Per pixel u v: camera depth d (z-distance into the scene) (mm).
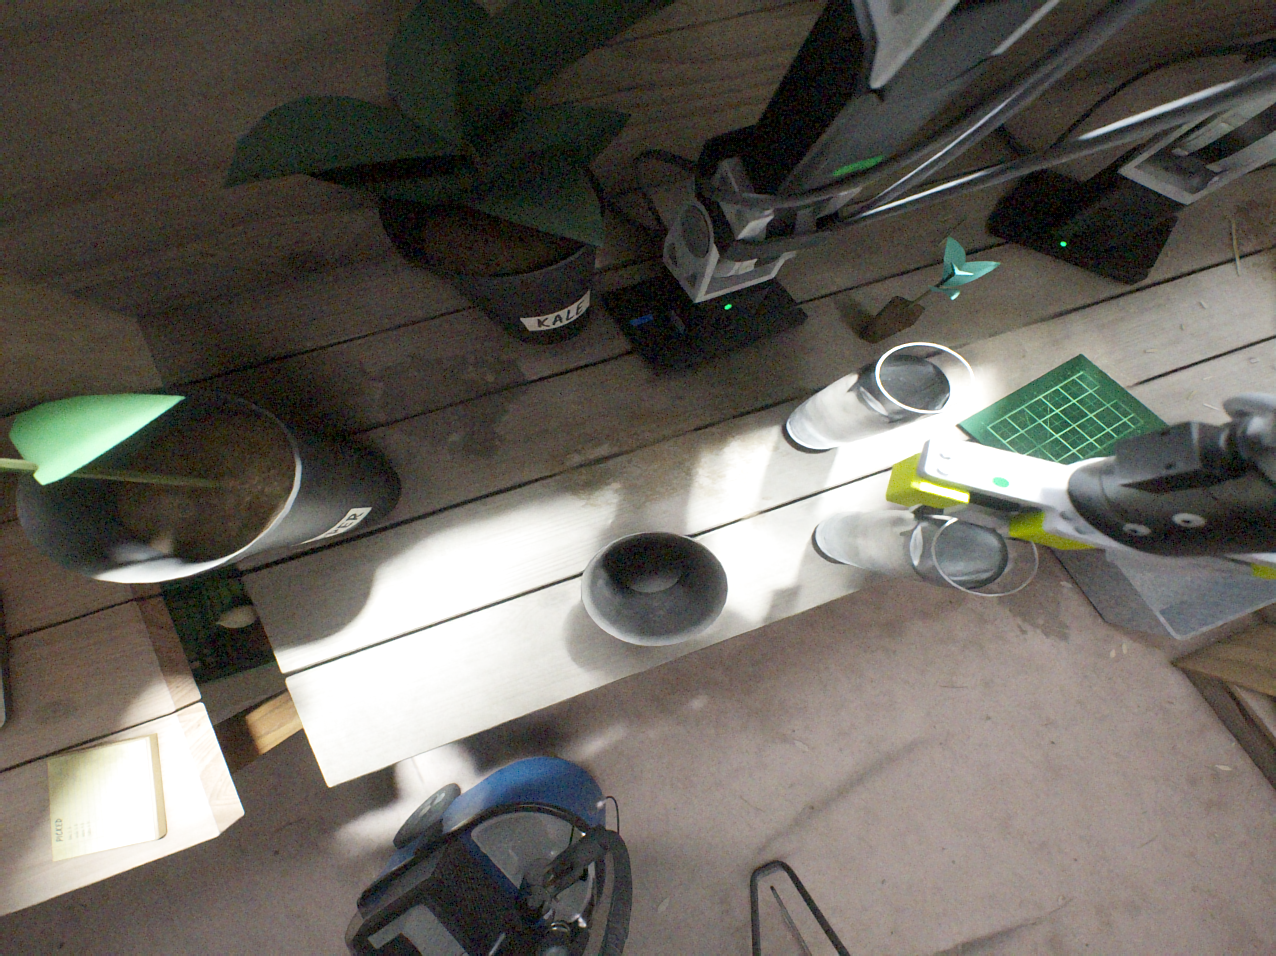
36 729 380
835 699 1129
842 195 204
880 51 117
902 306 330
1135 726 1143
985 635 1177
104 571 196
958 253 273
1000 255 402
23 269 287
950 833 1074
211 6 197
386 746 300
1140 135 102
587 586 246
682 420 357
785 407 363
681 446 351
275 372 353
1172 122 95
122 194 262
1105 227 376
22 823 365
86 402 153
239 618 888
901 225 406
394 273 375
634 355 368
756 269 303
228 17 202
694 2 260
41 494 204
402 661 311
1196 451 107
